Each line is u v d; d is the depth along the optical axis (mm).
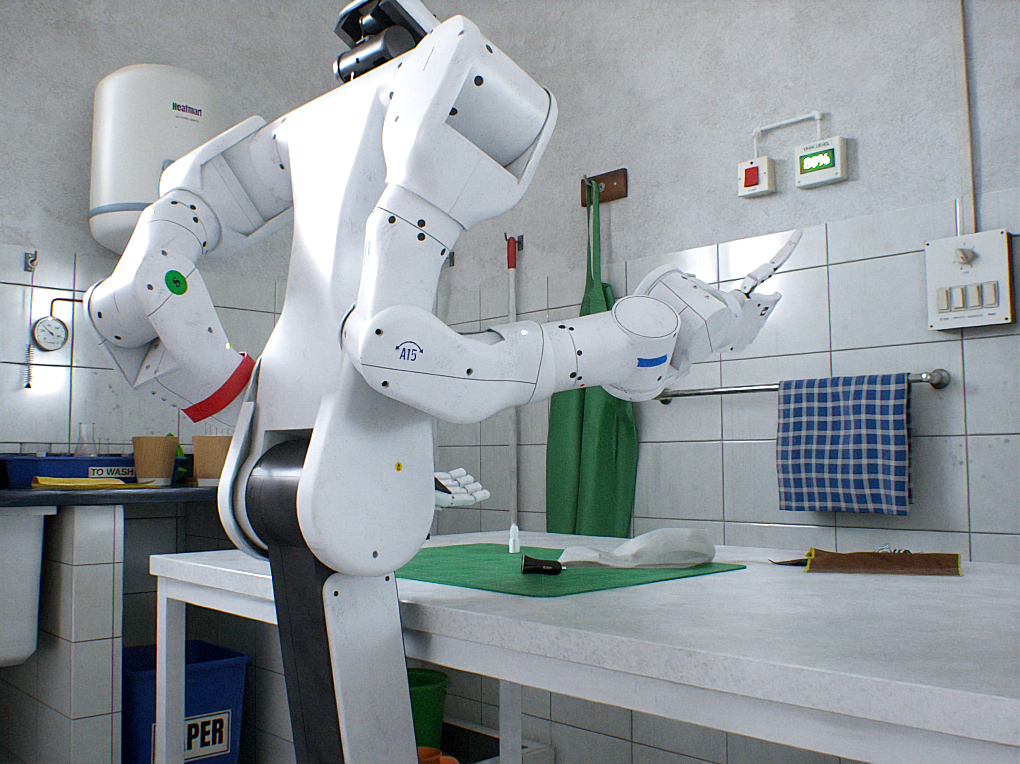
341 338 1009
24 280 2410
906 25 2105
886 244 2115
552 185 2883
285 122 1204
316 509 955
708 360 2444
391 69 1040
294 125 1180
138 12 2661
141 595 2571
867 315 2140
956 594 1132
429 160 902
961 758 670
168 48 2719
